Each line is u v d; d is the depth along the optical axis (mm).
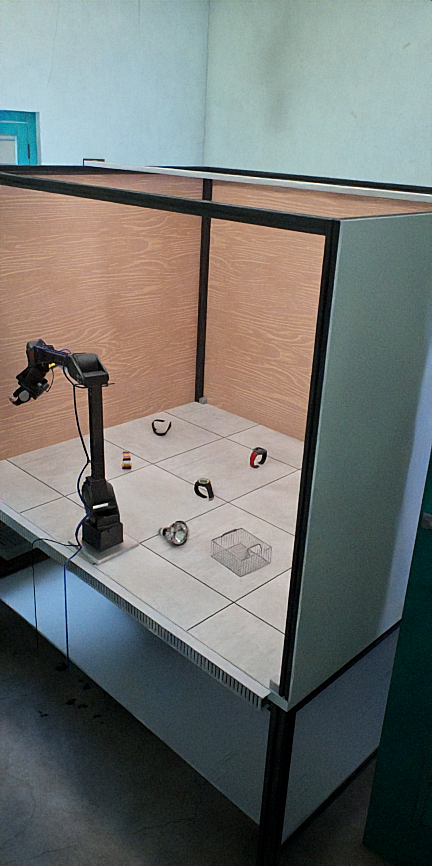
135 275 2926
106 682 2364
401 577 1877
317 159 3429
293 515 2430
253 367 3131
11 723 2483
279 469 2762
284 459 2850
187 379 3336
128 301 2940
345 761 2109
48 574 2918
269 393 3100
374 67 3118
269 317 2998
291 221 1309
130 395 3103
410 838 1982
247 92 3621
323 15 3228
